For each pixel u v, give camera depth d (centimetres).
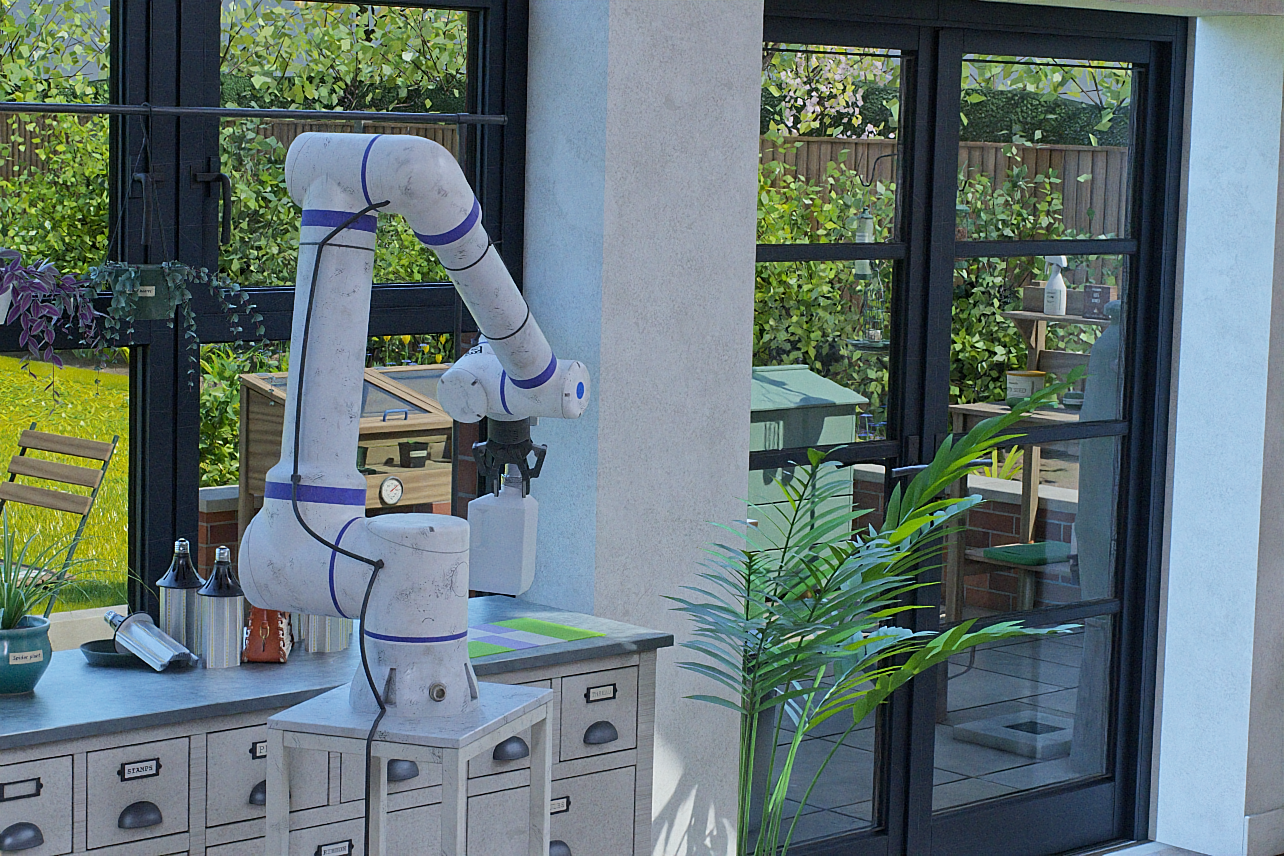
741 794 510.1
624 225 516.4
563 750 482.4
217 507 939.2
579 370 459.0
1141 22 665.0
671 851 541.8
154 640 451.5
